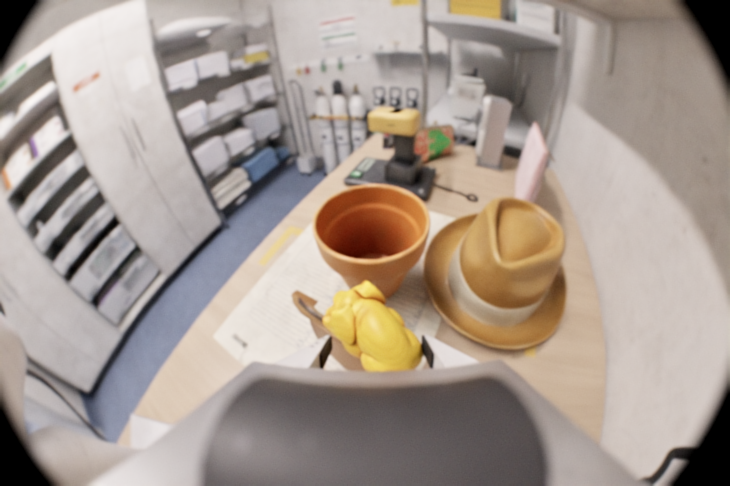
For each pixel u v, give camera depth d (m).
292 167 2.577
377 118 0.441
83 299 0.694
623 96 0.190
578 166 0.430
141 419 0.159
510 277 0.228
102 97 0.560
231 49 1.601
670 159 0.099
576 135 0.435
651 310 0.124
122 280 1.010
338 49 1.538
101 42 0.355
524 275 0.225
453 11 0.480
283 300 0.342
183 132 1.213
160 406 0.195
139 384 0.808
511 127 0.773
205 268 1.534
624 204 0.232
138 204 1.035
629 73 0.146
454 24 0.515
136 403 0.704
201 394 0.224
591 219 0.352
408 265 0.242
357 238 0.360
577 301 0.271
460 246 0.334
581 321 0.245
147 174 1.049
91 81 0.438
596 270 0.301
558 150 0.570
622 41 0.123
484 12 0.436
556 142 0.587
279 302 0.339
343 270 0.242
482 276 0.256
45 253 0.432
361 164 0.599
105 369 0.779
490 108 0.488
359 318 0.136
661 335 0.089
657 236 0.138
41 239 0.380
